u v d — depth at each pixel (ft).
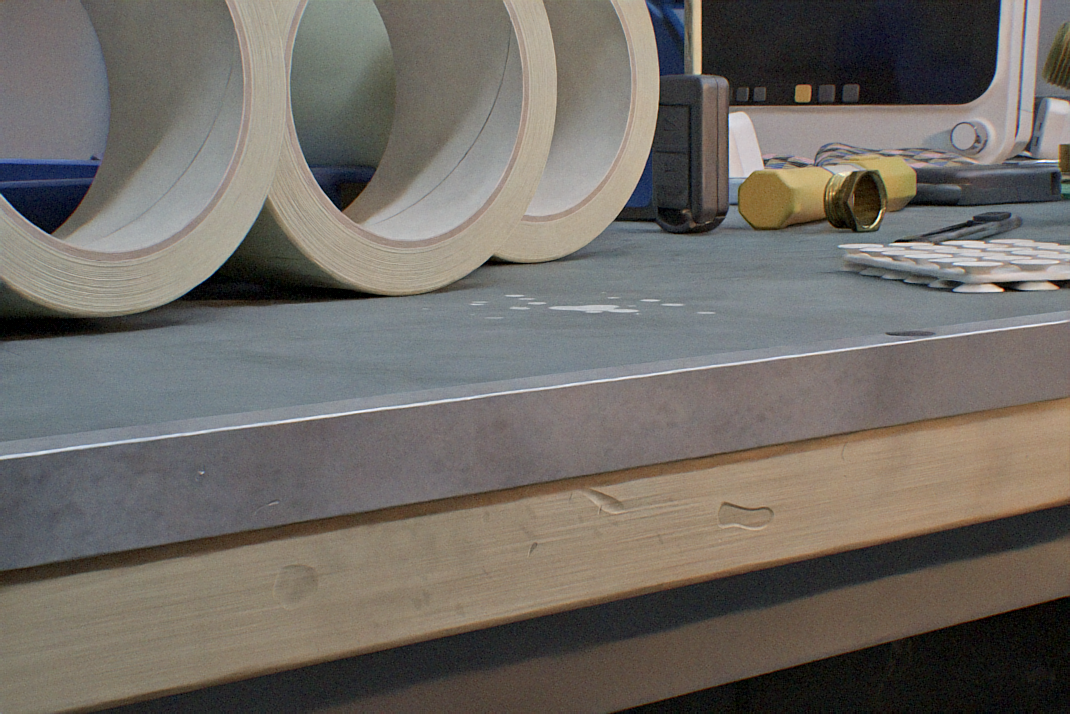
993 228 2.773
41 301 1.771
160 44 1.956
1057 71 2.993
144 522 1.263
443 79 2.246
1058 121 4.878
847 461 1.646
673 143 2.887
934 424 1.708
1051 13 5.599
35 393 1.470
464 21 2.203
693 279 2.241
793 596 1.822
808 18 4.509
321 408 1.364
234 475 1.299
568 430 1.463
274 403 1.409
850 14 4.459
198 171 1.908
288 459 1.323
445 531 1.408
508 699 1.632
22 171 2.692
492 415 1.421
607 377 1.489
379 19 2.353
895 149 3.969
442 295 2.107
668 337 1.741
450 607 1.414
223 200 1.881
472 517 1.421
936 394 1.701
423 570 1.398
